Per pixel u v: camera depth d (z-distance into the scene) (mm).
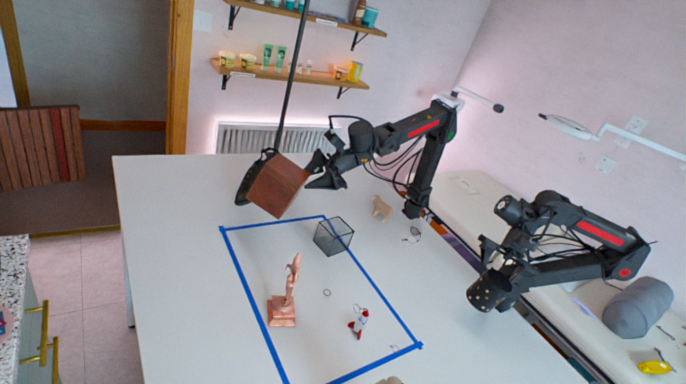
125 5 2446
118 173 1092
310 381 727
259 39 1801
